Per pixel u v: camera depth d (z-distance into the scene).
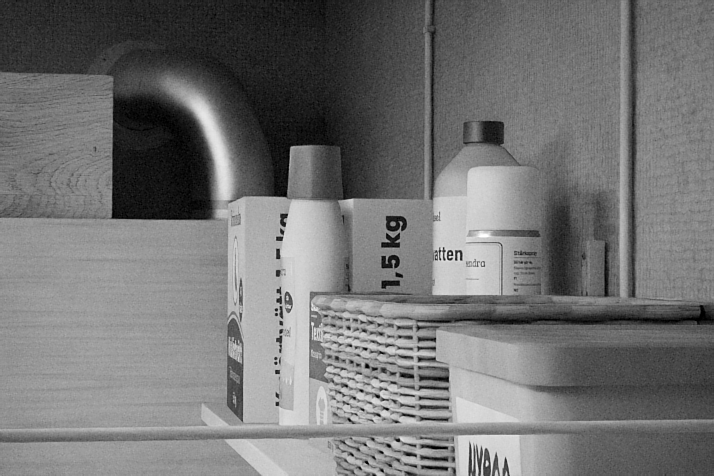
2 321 1.770
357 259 1.579
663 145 1.137
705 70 1.067
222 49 2.436
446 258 1.307
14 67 2.376
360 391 1.030
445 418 0.900
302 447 1.337
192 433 0.480
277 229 1.546
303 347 1.396
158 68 2.140
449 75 1.726
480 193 1.214
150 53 2.204
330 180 1.425
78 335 1.786
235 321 1.625
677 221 1.111
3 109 1.872
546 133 1.397
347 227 1.599
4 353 1.770
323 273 1.393
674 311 0.916
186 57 2.126
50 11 2.388
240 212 1.580
